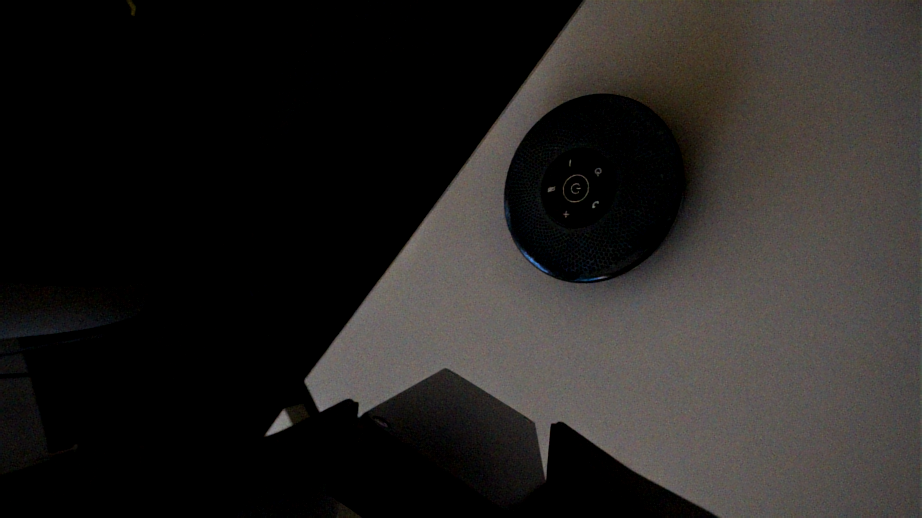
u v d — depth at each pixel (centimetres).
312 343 93.4
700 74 32.7
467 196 43.7
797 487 30.0
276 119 184.5
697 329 32.8
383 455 7.9
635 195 31.6
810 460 29.6
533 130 36.3
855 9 28.8
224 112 89.2
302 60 174.9
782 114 30.2
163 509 5.2
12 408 298.7
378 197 82.9
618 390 35.8
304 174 94.8
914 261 27.3
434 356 46.0
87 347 287.4
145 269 94.8
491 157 42.2
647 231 31.4
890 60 28.0
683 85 33.3
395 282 49.0
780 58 30.3
